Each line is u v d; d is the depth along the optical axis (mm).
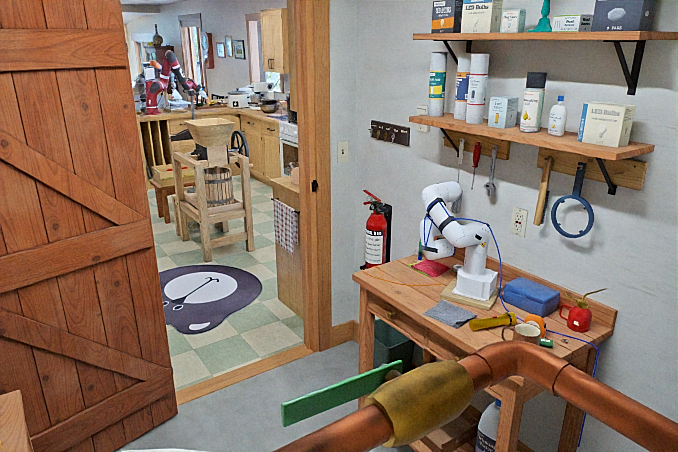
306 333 3093
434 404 288
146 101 6141
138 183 2122
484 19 1780
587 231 1705
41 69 1739
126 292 2198
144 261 2228
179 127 6357
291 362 2997
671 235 1542
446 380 300
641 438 276
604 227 1713
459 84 1966
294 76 2891
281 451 255
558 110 1633
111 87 1947
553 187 1842
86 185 1944
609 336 1750
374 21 2468
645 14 1377
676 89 1452
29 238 1853
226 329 3337
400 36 2340
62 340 2015
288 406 291
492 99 1810
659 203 1552
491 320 1735
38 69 1731
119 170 2047
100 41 1858
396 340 2797
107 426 2259
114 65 1916
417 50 2268
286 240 3262
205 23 8597
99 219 2032
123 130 2021
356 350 3110
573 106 1718
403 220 2590
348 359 3024
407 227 2575
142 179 2131
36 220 1857
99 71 1900
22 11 1674
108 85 1937
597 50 1614
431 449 2144
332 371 2915
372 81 2572
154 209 5677
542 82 1668
